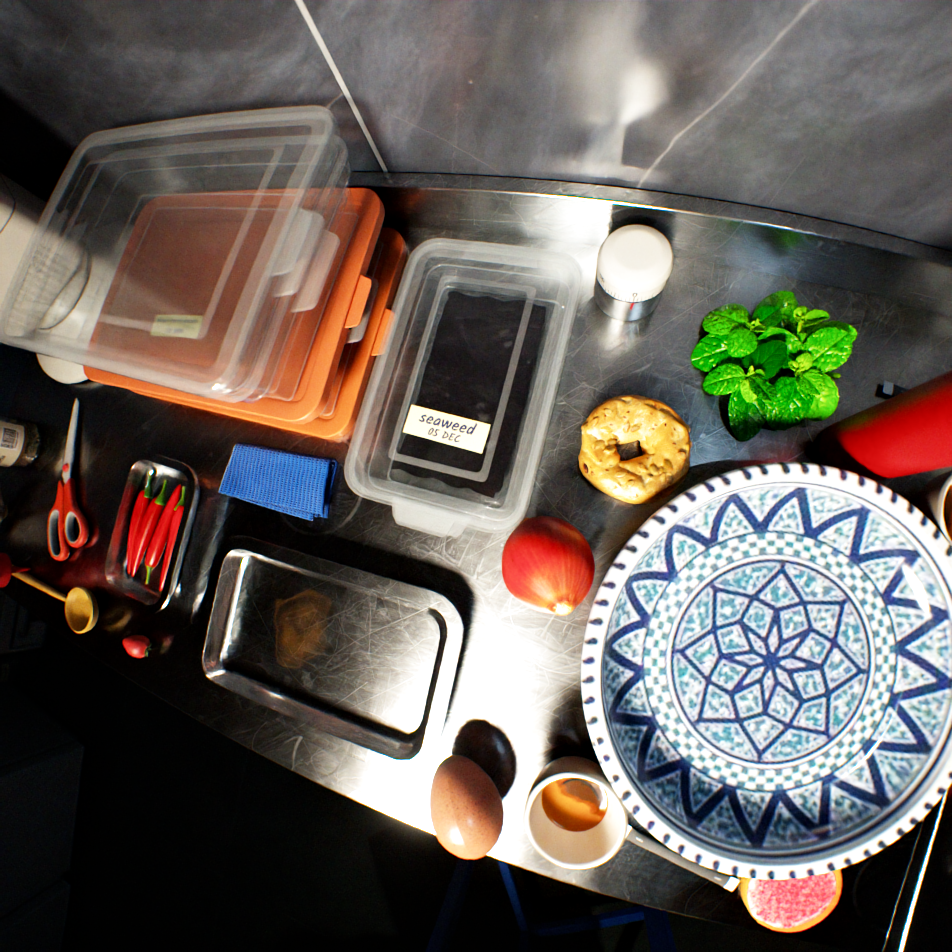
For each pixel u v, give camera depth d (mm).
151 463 444
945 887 246
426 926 1093
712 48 206
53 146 414
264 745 383
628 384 365
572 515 359
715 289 362
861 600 283
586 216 355
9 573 442
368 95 302
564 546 291
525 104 282
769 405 319
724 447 341
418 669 364
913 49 165
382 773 356
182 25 255
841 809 253
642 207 327
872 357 325
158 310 409
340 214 379
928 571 258
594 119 279
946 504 272
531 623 352
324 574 372
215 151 397
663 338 365
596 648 285
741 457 337
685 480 344
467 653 358
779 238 310
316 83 298
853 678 277
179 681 412
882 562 280
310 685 381
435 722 334
